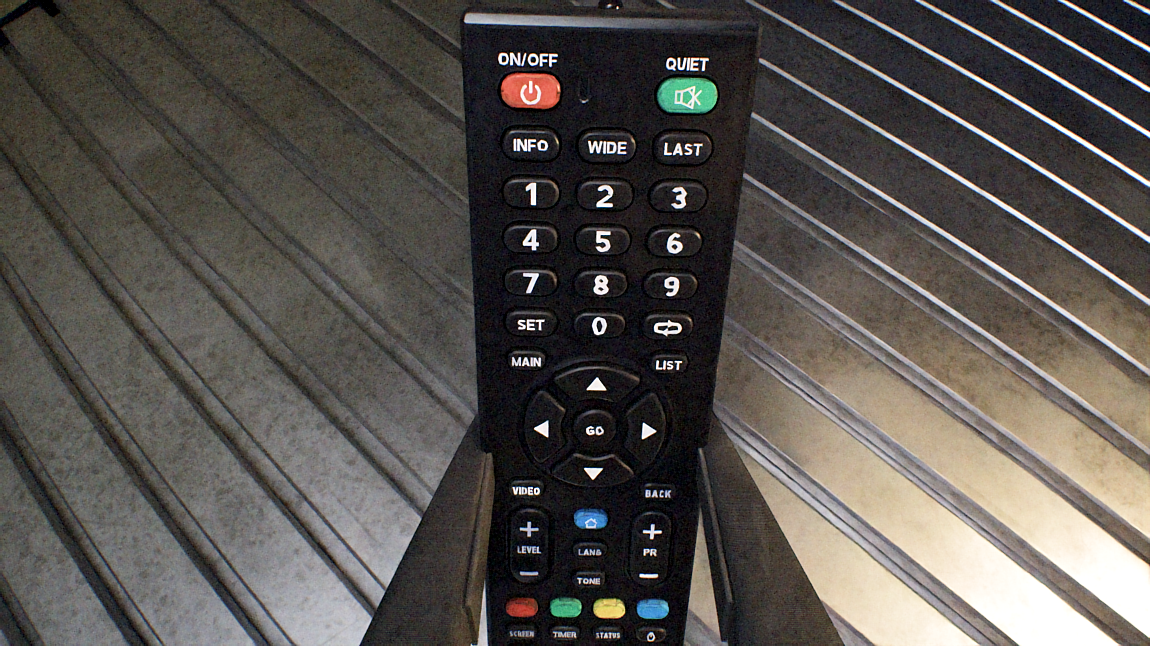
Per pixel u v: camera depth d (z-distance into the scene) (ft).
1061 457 1.053
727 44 0.436
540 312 0.499
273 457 1.061
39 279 1.214
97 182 1.316
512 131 0.451
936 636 0.937
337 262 1.227
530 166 0.463
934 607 0.958
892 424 1.081
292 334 1.160
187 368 1.175
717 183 0.468
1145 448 1.059
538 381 0.526
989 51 1.472
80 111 1.406
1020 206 1.278
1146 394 1.100
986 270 1.235
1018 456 1.085
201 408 1.141
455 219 1.270
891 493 1.031
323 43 1.489
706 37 0.434
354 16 1.528
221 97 1.471
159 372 1.128
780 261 1.224
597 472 0.551
